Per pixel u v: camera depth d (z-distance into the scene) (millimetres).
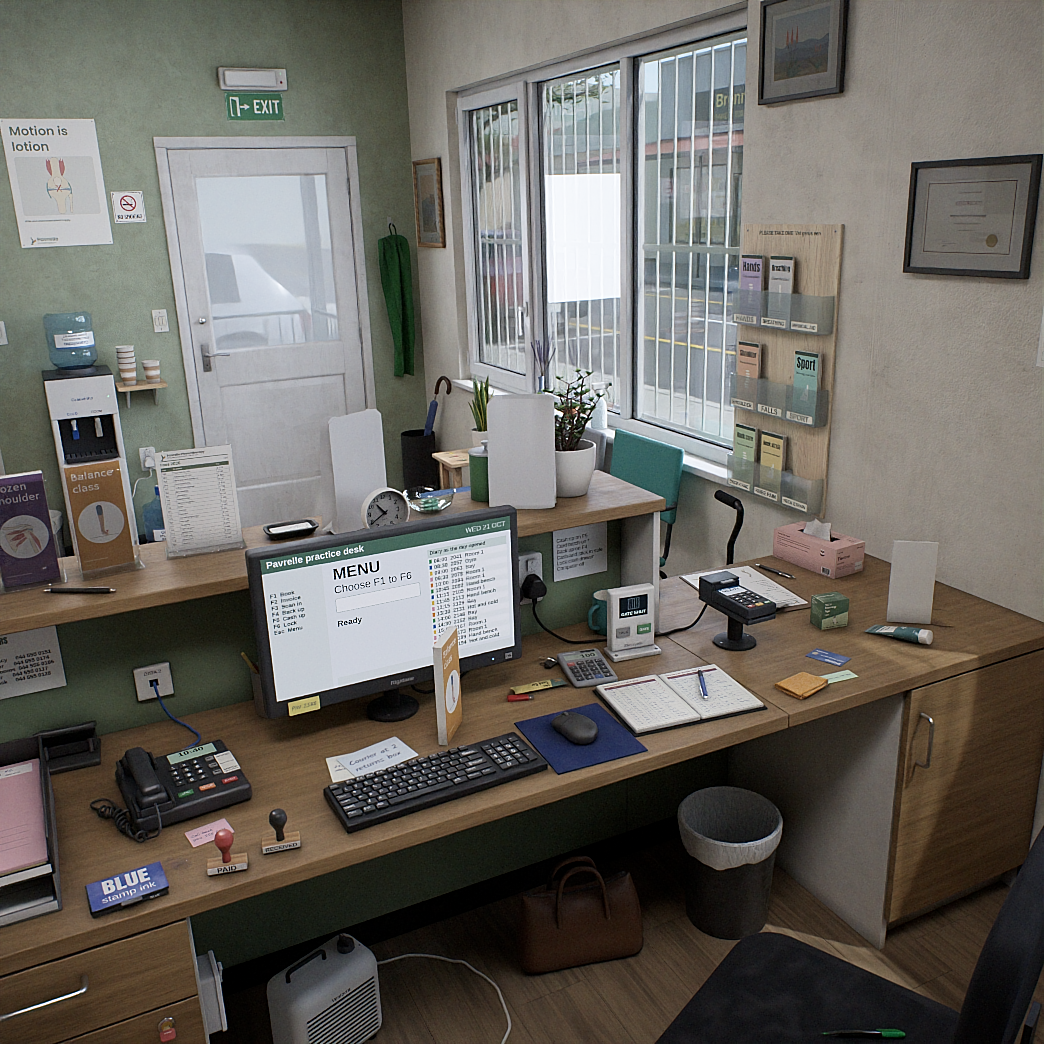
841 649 2284
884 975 2312
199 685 2087
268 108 5181
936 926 2460
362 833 1673
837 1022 1609
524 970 2341
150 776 1720
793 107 2861
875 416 2770
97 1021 1514
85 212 4935
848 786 2391
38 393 5060
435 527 1927
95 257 5012
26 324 4955
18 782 1688
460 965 2388
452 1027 2209
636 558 2416
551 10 3972
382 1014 2251
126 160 4960
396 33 5371
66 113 4795
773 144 2959
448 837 2475
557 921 2314
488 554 1994
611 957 2369
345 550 1856
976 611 2463
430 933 2497
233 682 2119
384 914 2456
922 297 2559
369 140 5455
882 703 2242
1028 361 2315
